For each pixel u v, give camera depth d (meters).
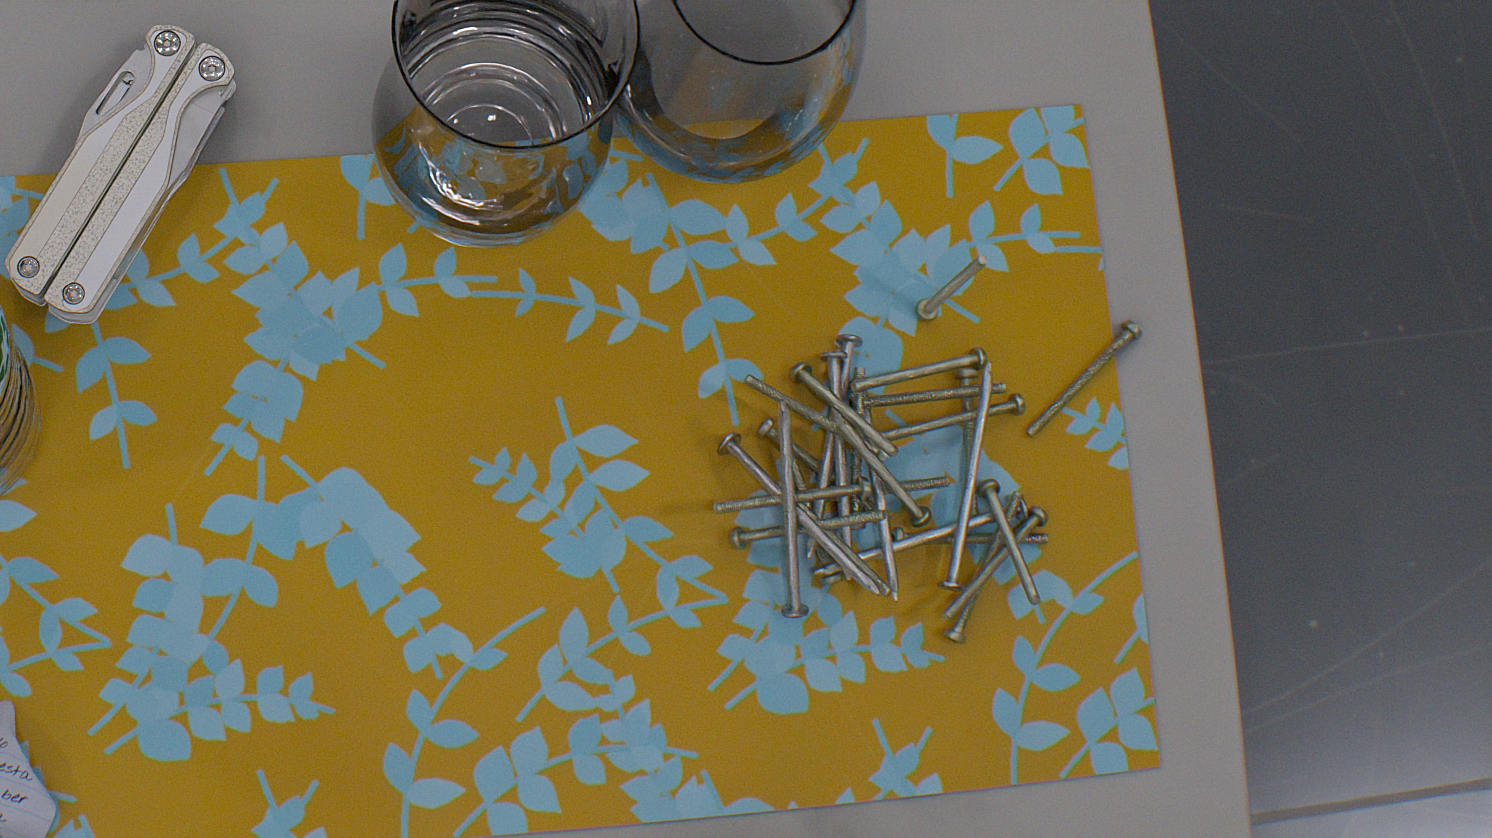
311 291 0.939
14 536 0.915
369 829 0.886
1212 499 0.918
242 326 0.936
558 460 0.922
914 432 0.911
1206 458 0.922
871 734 0.894
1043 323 0.935
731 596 0.908
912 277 0.940
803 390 0.929
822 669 0.901
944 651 0.902
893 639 0.904
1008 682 0.899
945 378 0.930
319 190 0.950
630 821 0.887
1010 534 0.895
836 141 0.955
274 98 0.960
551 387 0.930
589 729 0.896
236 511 0.917
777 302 0.938
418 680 0.901
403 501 0.918
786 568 0.911
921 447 0.923
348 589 0.910
